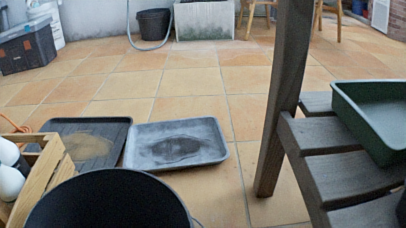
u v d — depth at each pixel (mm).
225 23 1641
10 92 1237
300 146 310
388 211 195
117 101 1039
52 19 1614
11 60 1465
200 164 672
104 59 1537
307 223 501
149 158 722
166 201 386
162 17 1726
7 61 1461
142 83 1178
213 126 836
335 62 1327
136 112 954
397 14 1866
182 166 651
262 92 1039
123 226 485
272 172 519
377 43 1780
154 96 1058
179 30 1676
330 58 1384
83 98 1085
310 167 276
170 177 659
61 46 1937
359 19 2700
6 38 1334
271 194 572
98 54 1647
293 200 562
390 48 1692
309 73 1194
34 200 384
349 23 2429
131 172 390
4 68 1490
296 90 391
